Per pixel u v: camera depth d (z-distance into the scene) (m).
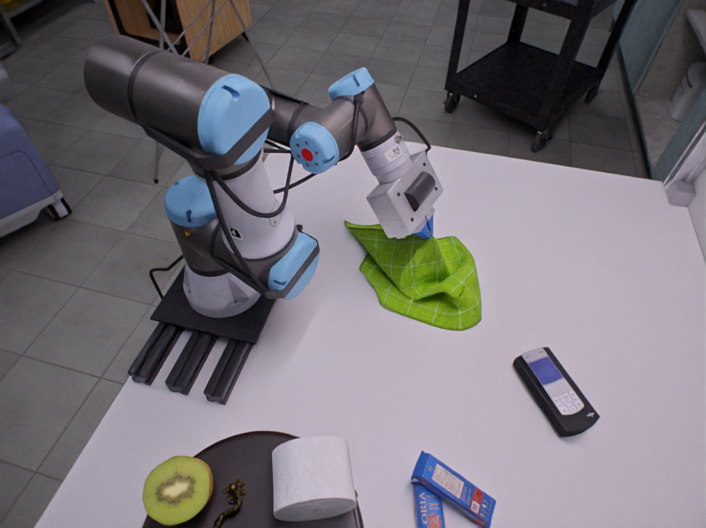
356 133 0.593
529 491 0.612
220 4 2.670
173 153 2.267
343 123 0.586
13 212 1.725
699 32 1.944
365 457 0.638
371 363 0.733
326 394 0.698
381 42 3.093
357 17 3.357
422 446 0.649
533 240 0.913
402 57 2.955
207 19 2.610
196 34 2.566
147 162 2.219
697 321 0.792
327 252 0.887
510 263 0.873
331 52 2.993
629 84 2.721
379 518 0.589
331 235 0.916
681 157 0.972
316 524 0.411
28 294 1.699
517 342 0.761
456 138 2.376
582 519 0.591
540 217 0.957
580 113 2.544
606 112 2.554
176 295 0.771
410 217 0.682
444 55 2.979
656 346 0.759
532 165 1.071
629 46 2.653
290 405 0.686
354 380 0.713
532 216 0.958
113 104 0.430
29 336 1.583
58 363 1.517
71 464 1.311
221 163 0.401
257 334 0.723
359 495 0.607
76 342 1.569
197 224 0.612
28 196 1.733
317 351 0.746
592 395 0.701
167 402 0.687
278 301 0.810
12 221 1.743
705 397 0.701
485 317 0.792
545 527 0.585
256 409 0.681
